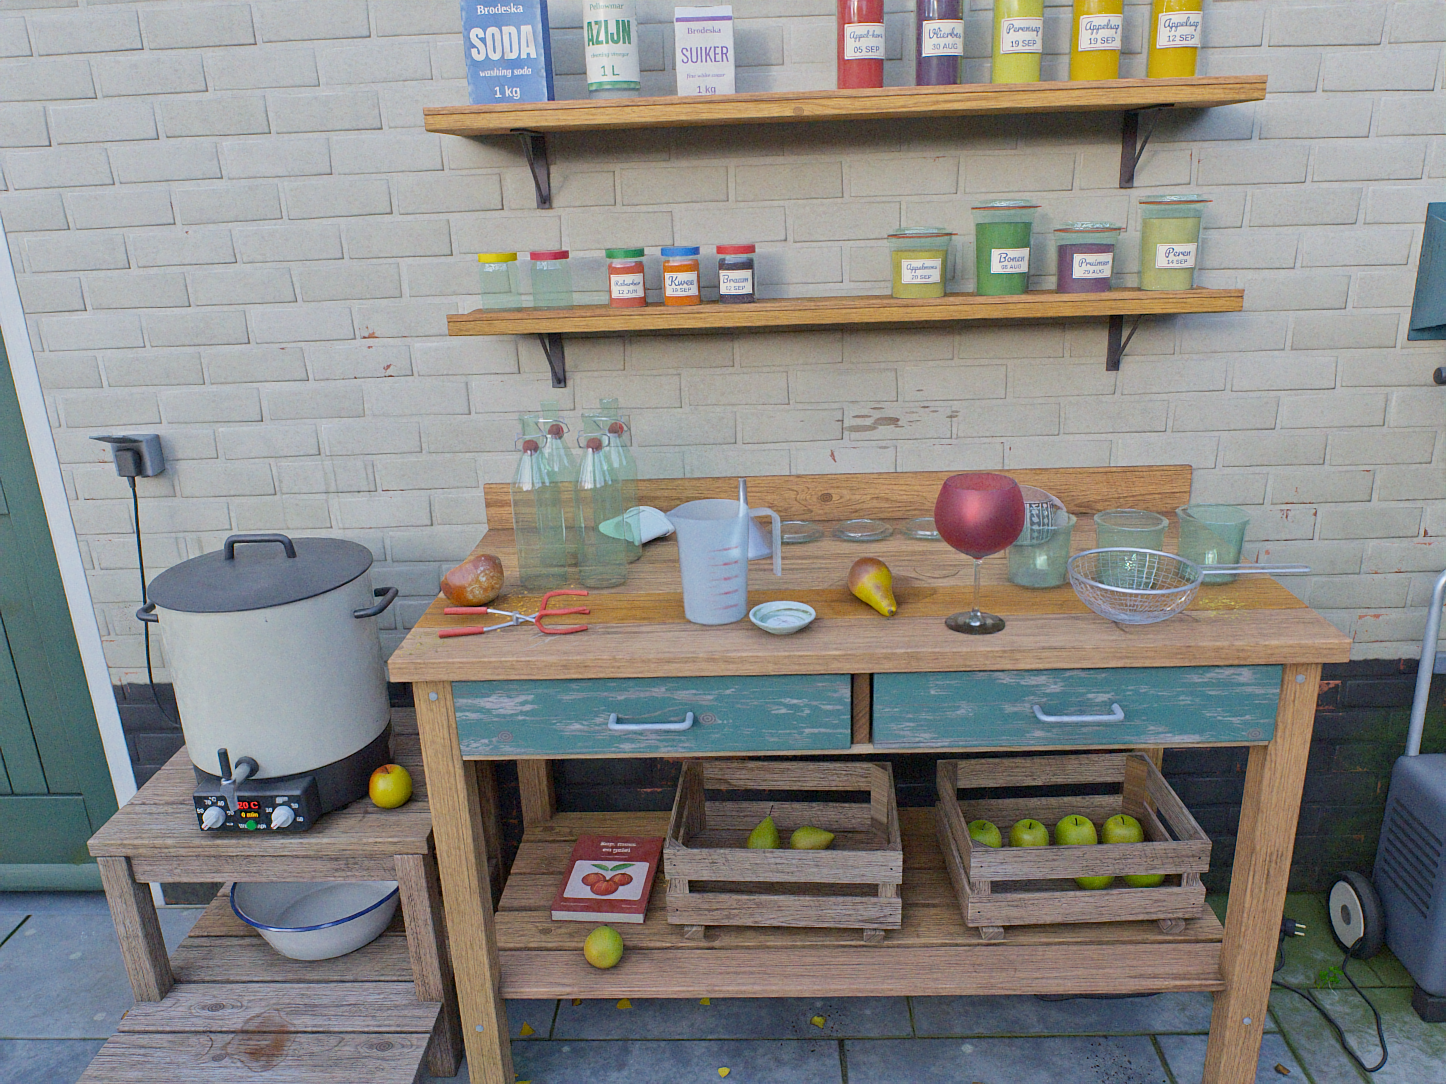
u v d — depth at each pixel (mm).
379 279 1964
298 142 1891
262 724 1742
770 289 1952
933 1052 1944
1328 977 2080
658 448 2053
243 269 1966
